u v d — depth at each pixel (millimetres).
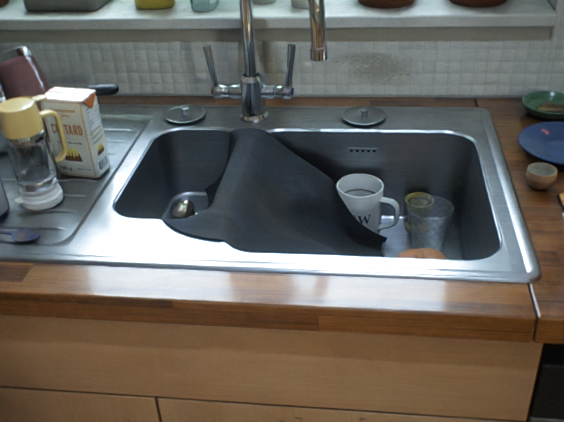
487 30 1199
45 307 844
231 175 1049
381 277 829
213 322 822
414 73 1256
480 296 790
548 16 1145
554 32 1183
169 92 1340
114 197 1016
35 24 1270
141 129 1226
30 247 915
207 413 941
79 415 979
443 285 810
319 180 1169
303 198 1148
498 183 997
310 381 881
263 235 1041
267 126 1197
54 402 971
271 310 799
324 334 832
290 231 1114
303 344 846
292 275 841
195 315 819
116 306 828
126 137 1201
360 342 832
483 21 1163
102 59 1320
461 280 817
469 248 1093
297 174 1166
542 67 1219
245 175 1063
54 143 1060
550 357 830
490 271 824
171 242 909
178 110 1264
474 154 1112
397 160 1185
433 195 1210
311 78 1287
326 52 964
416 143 1165
